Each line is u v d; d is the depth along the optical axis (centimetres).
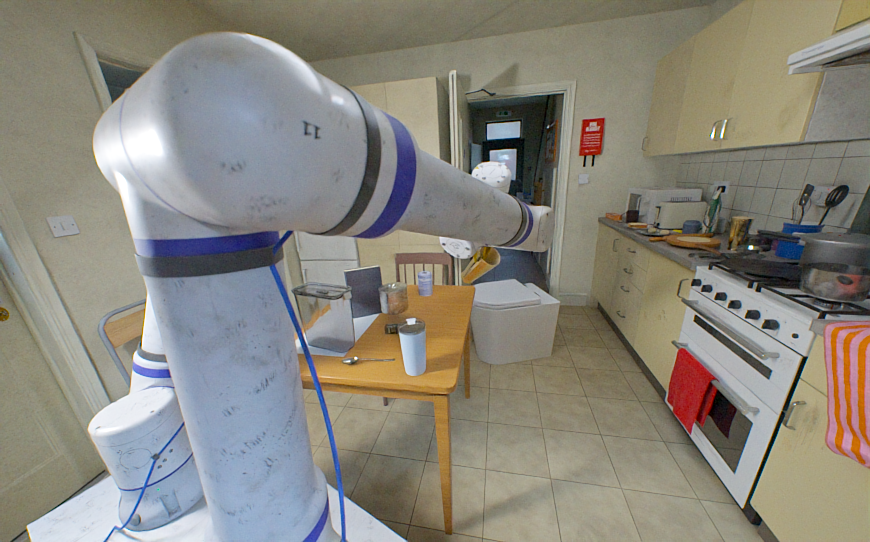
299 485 40.9
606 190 278.7
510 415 180.2
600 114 260.7
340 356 113.6
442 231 40.4
